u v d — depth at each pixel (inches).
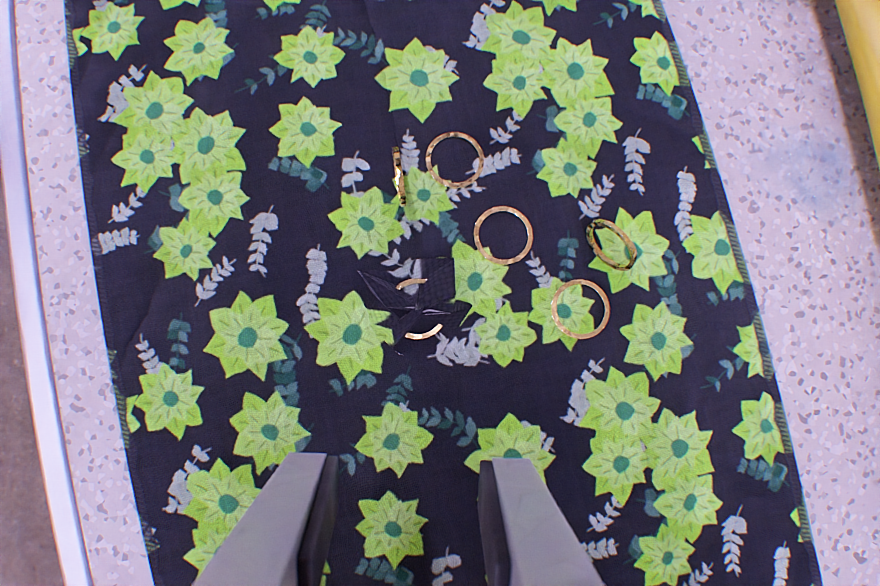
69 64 10.20
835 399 10.08
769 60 10.86
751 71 10.81
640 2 10.82
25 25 10.32
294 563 3.70
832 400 10.07
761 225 10.42
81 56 10.23
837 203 10.55
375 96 10.34
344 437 9.59
